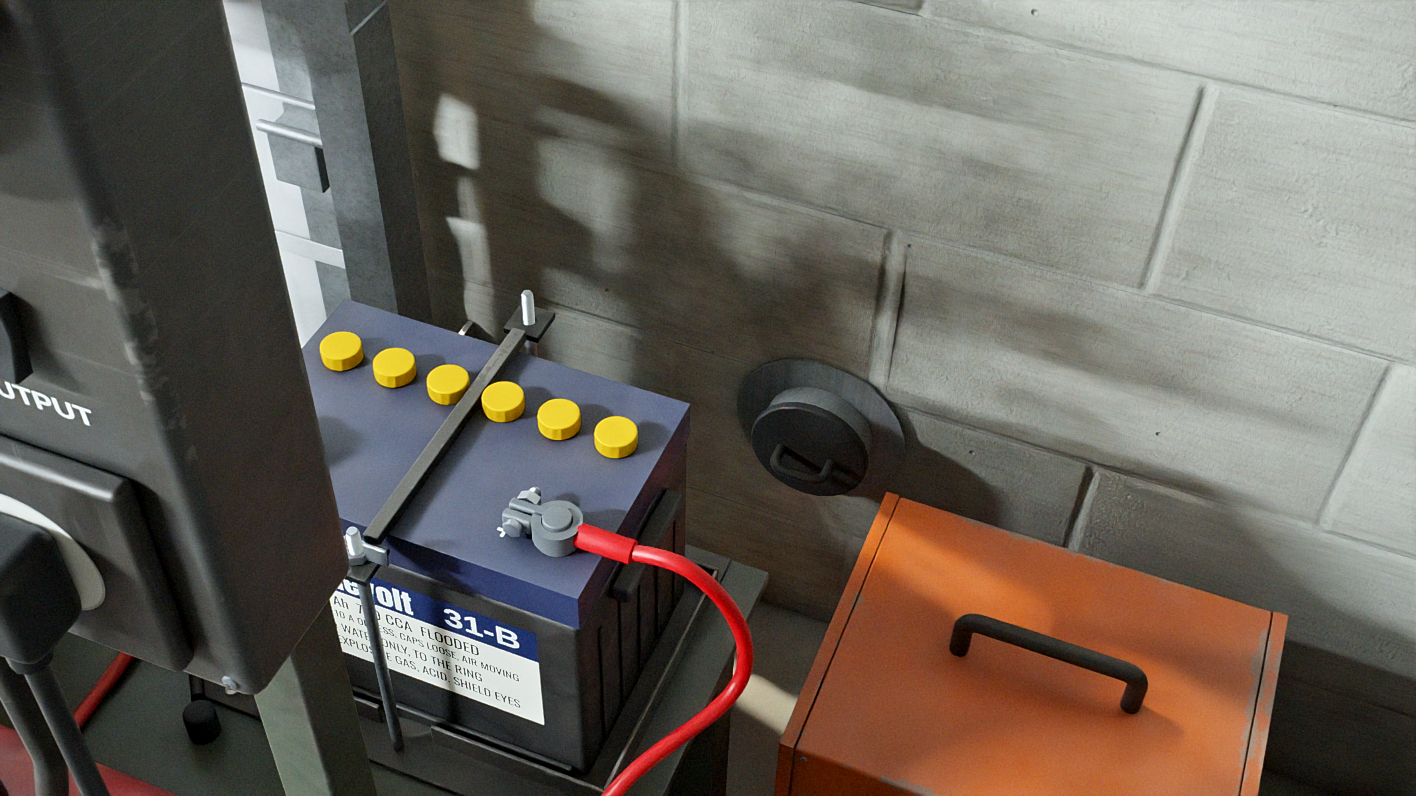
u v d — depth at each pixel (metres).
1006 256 1.284
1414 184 1.106
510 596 0.935
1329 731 1.520
